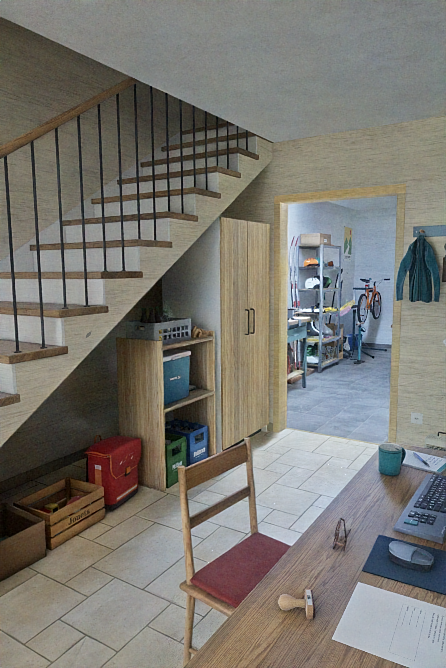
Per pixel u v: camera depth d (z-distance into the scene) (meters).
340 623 1.043
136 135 2.884
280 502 3.171
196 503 3.168
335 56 2.511
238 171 3.803
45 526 2.650
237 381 4.000
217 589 1.576
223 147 4.163
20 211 3.333
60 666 1.875
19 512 2.691
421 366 3.790
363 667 0.929
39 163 3.433
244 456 1.879
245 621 1.053
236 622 1.051
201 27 2.197
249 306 4.089
